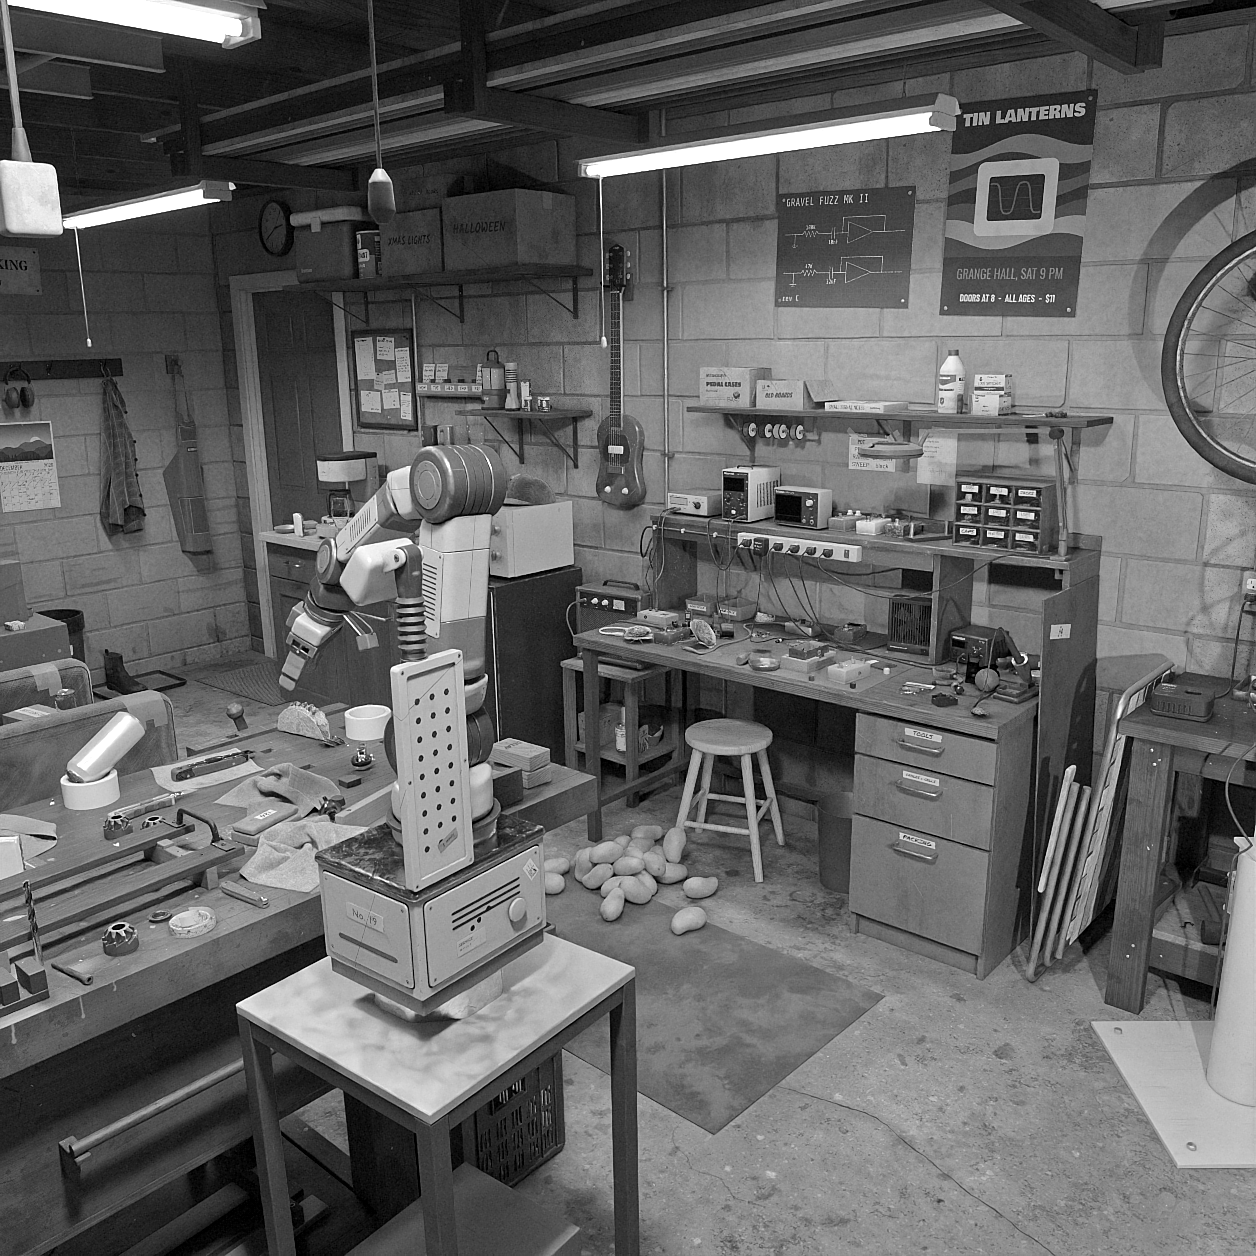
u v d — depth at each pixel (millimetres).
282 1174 1698
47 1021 1468
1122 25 1979
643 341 4217
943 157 3320
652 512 4351
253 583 6439
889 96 3390
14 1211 1557
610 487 4359
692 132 3142
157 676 6090
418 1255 1767
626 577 4510
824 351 3721
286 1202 1712
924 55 2252
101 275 5619
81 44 2395
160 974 1583
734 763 4332
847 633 3650
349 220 4775
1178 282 2970
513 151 4449
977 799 2965
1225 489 3001
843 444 3740
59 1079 1580
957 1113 2557
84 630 5842
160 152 4835
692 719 4333
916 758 3063
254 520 6259
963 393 3328
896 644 3542
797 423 3841
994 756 2908
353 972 1578
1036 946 3001
